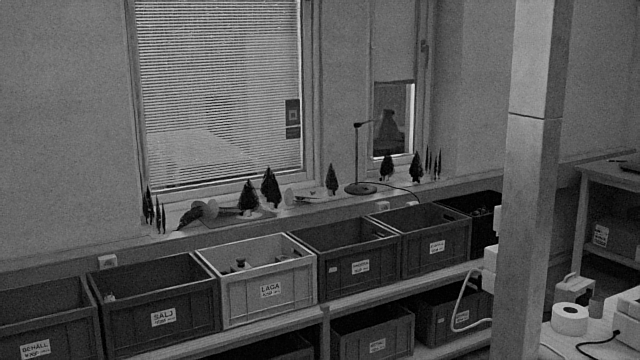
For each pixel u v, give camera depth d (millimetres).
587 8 3578
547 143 1363
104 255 2310
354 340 2565
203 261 2304
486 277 1575
